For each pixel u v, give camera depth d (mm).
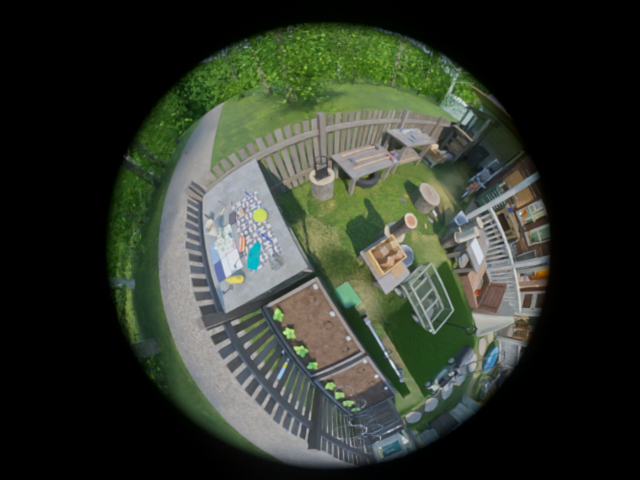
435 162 2146
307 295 1368
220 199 1016
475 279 1445
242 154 1056
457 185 2296
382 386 1003
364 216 2048
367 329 1521
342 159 1725
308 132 1235
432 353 1315
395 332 1495
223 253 868
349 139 1662
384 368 1329
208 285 788
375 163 1711
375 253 1279
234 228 925
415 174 2269
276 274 832
